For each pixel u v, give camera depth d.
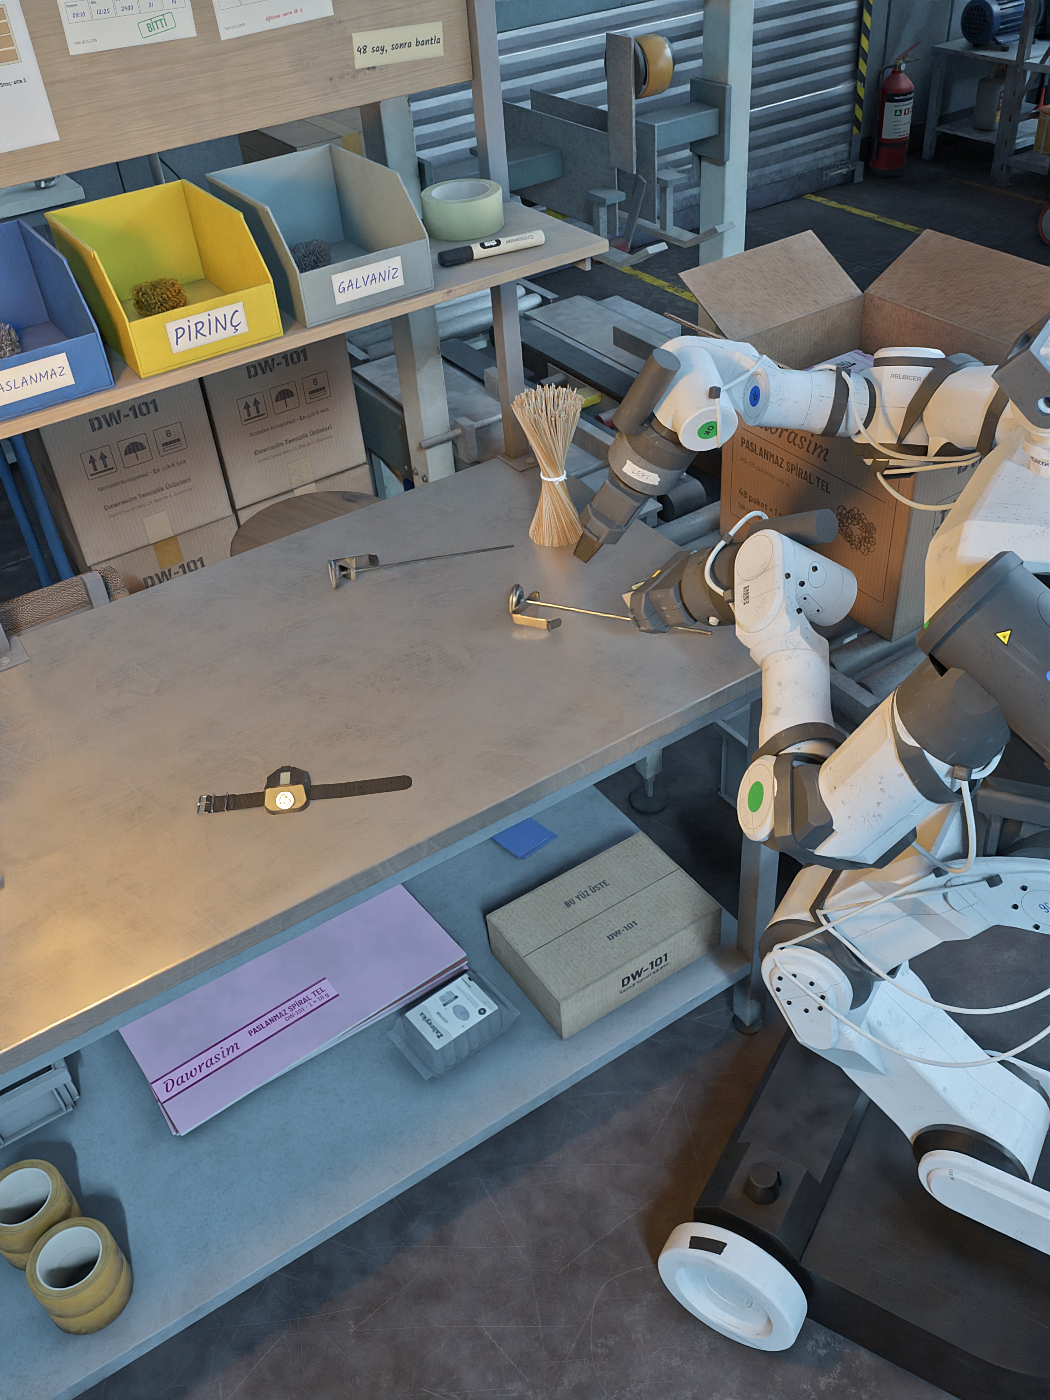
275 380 2.344
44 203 3.202
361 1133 1.726
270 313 1.364
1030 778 1.091
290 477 2.469
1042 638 0.841
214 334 1.340
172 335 1.314
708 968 1.905
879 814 0.982
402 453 2.657
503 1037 1.834
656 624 1.361
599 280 4.760
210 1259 1.598
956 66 5.610
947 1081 1.504
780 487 1.907
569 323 2.886
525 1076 1.778
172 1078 1.798
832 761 1.018
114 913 1.254
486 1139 1.924
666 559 1.694
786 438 1.849
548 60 4.408
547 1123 1.938
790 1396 1.601
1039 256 4.628
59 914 1.258
